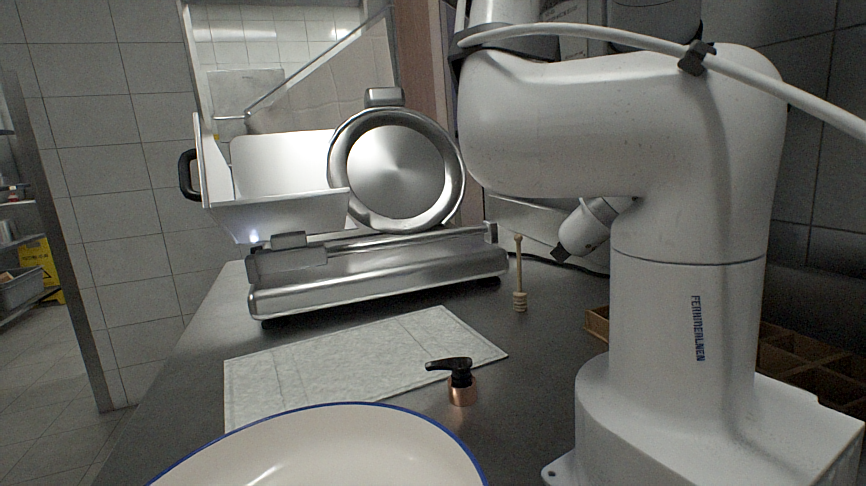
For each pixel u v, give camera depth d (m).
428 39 2.057
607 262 0.750
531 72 0.238
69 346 2.750
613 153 0.219
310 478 0.310
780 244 0.508
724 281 0.216
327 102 1.959
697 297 0.220
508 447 0.344
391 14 2.057
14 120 1.688
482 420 0.379
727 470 0.212
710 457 0.221
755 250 0.216
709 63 0.192
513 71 0.241
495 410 0.391
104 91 1.765
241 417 0.405
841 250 0.450
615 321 0.262
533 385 0.425
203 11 4.131
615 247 0.253
